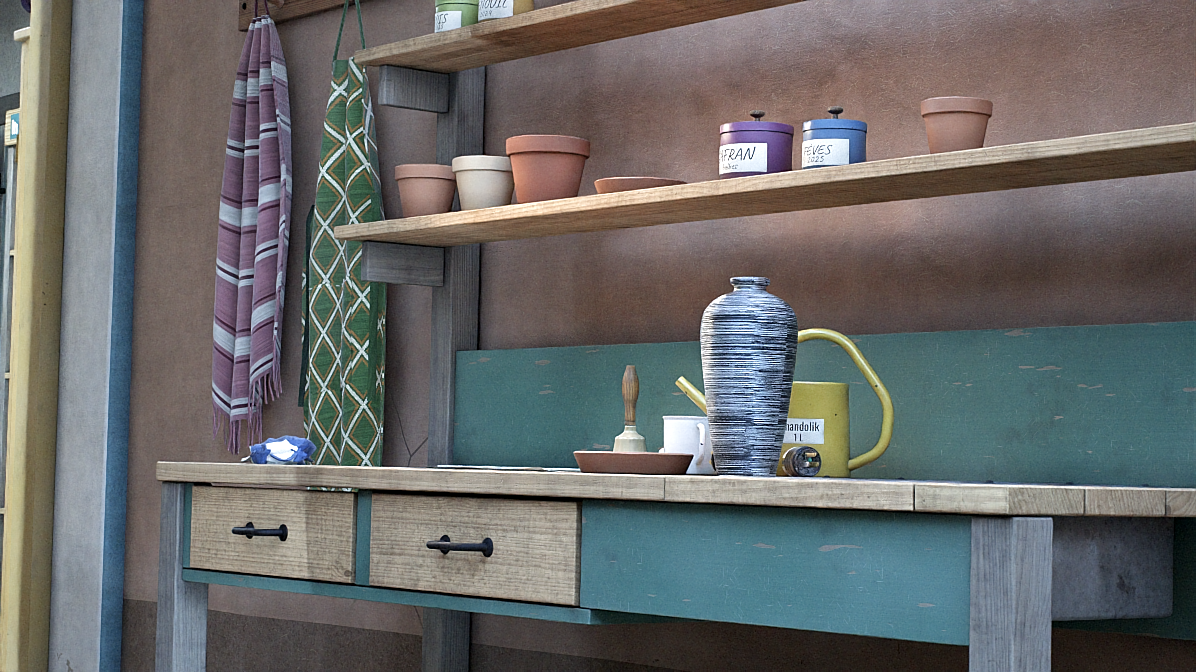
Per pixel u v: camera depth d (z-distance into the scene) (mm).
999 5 3170
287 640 4518
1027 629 2357
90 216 5156
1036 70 3113
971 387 3101
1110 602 2639
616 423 3679
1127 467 2893
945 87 3241
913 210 3278
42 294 5217
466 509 3094
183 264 4920
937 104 2965
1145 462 2872
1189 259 2903
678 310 3662
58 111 5253
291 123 4607
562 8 3540
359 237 3914
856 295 3357
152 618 4946
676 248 3673
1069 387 2971
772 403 2922
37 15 5306
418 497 3183
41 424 5207
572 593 2909
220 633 4719
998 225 3152
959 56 3223
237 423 4588
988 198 3169
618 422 3676
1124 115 2995
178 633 3693
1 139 9377
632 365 3656
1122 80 3000
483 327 4068
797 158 3467
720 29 3618
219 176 4819
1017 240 3125
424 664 4035
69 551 5151
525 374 3873
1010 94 3147
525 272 3980
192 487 3675
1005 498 2347
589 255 3845
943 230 3231
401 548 3209
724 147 3263
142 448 5022
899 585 2482
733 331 2915
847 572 2544
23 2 5633
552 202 3484
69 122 5263
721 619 2699
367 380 4227
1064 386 2978
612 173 3808
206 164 4864
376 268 3962
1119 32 3007
